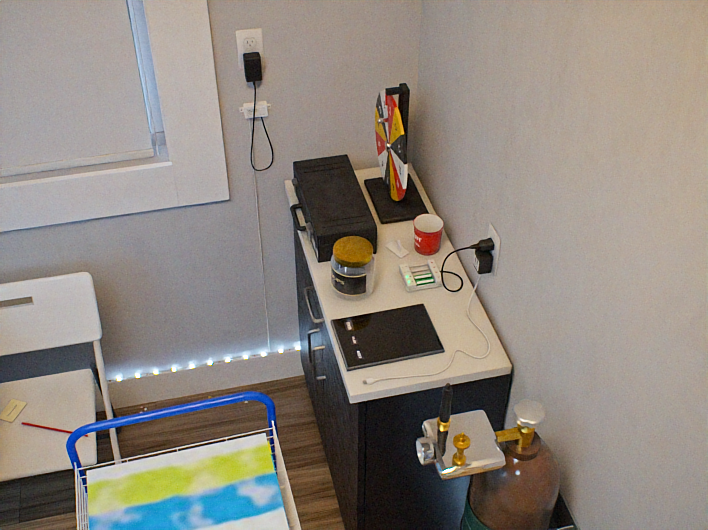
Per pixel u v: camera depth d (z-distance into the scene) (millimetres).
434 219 2339
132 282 2755
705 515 1345
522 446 1687
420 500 2342
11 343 2462
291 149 2564
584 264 1624
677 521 1433
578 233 1628
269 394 3144
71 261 2647
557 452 1901
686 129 1234
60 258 2630
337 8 2305
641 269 1420
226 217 2672
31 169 2437
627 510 1608
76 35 2227
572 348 1737
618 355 1547
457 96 2185
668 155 1290
